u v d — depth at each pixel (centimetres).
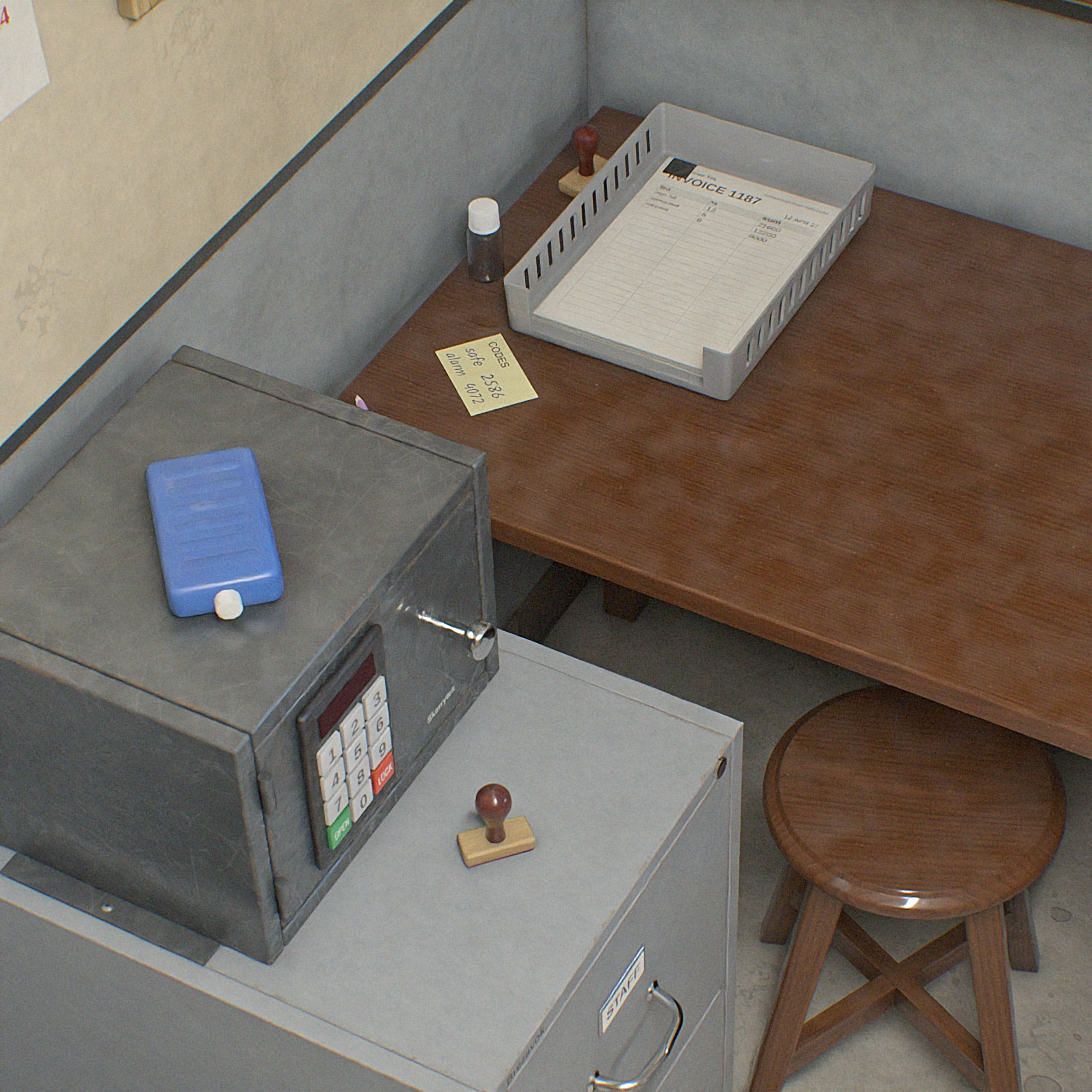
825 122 296.4
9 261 222.2
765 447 267.7
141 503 229.6
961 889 265.1
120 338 240.6
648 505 262.4
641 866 235.0
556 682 250.5
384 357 279.0
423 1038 223.1
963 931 300.1
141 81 230.5
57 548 226.1
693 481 264.5
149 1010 234.2
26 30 213.5
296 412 237.2
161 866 226.7
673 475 265.2
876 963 297.3
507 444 269.1
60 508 229.5
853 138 295.9
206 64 238.5
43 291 227.8
